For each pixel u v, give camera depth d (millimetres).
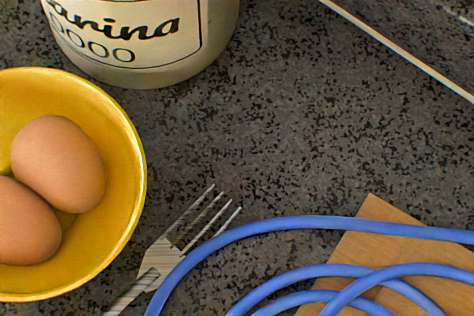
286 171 607
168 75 606
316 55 629
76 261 574
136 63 584
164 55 579
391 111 619
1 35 632
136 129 614
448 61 605
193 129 614
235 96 621
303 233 596
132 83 611
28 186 566
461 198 603
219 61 628
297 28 634
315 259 591
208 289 586
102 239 577
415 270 575
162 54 578
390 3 594
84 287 586
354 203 601
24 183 568
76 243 581
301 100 620
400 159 610
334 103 620
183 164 608
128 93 621
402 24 604
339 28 635
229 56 629
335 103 620
